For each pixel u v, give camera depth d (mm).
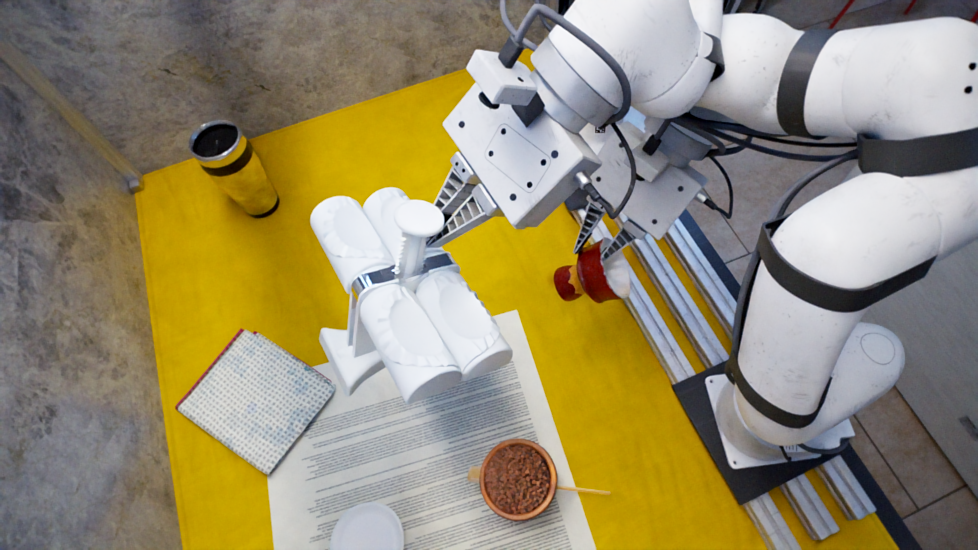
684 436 772
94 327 721
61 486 558
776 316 391
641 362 823
